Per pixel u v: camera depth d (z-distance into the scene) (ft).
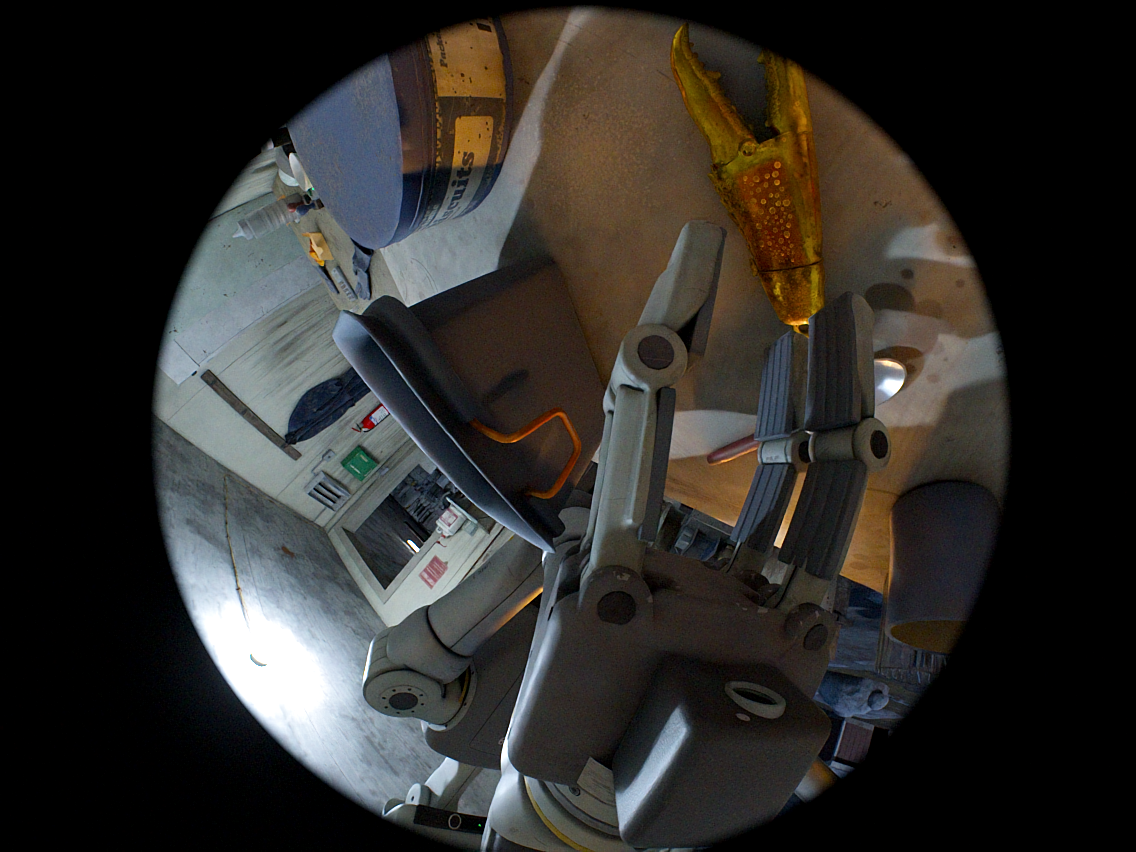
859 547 0.629
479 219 0.593
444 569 7.261
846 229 0.258
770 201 0.253
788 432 0.287
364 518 9.054
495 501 0.869
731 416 0.628
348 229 0.502
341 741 2.111
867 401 0.190
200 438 4.117
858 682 8.885
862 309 0.198
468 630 0.929
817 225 0.245
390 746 2.620
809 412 0.246
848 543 0.175
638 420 0.196
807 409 0.250
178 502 2.614
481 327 0.446
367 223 0.449
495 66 0.267
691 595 0.184
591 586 0.170
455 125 0.304
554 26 0.214
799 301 0.319
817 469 0.231
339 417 7.587
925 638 0.317
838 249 0.283
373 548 11.167
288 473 6.647
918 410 0.334
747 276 0.397
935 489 0.361
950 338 0.240
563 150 0.383
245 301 3.378
